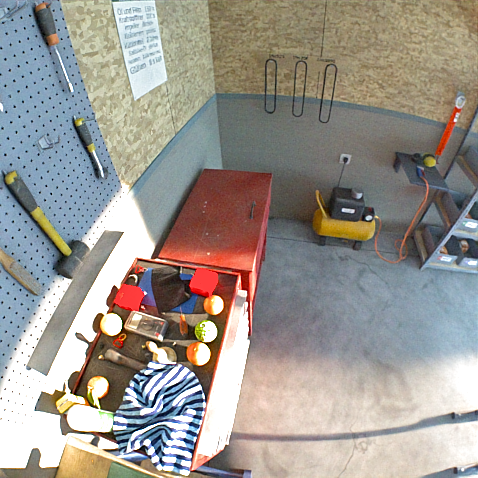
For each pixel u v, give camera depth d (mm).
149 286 929
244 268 1086
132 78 765
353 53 1281
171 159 1218
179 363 742
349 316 1815
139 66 782
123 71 711
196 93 1360
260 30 1291
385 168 1860
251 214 1272
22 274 447
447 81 1212
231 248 1160
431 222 2140
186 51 1112
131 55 719
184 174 1411
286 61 1408
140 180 963
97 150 666
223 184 1486
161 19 819
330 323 1789
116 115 742
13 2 261
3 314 410
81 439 666
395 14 1019
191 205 1369
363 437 1247
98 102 643
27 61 356
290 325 1796
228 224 1262
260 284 2037
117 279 903
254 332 1772
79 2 432
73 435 630
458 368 1438
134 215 933
